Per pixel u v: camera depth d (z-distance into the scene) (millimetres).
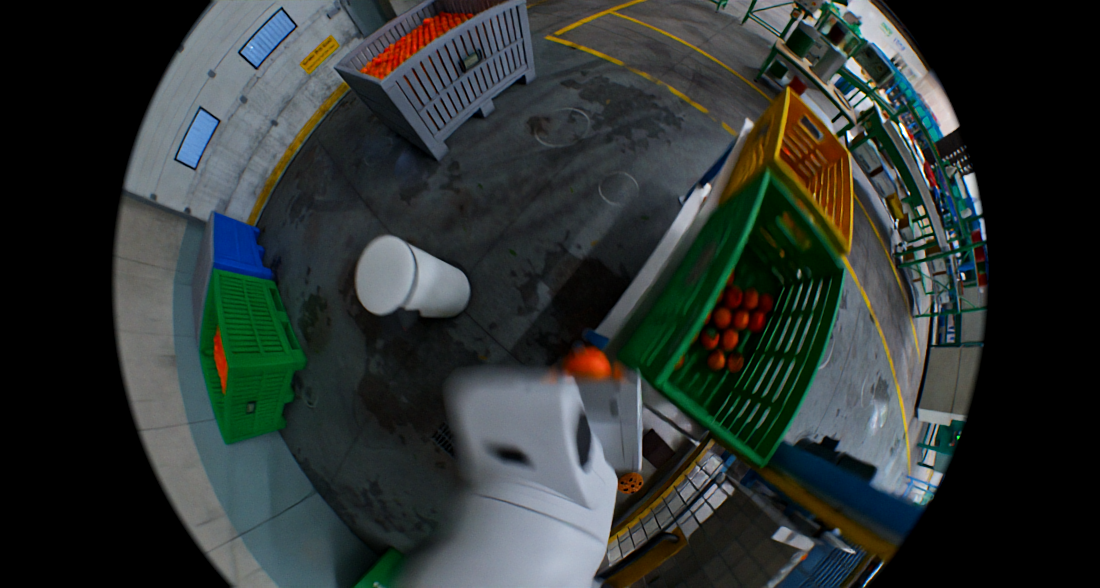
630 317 572
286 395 1204
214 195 897
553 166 1446
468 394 108
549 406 91
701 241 534
